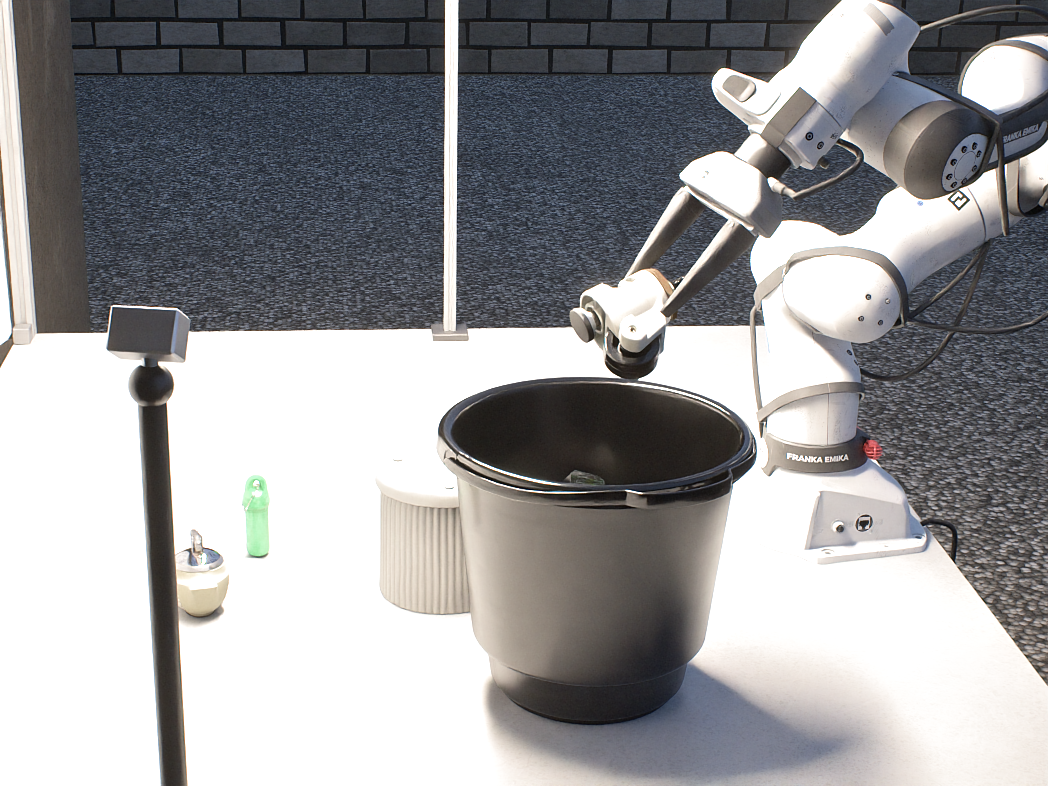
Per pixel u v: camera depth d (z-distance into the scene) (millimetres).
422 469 1997
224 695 1805
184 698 1797
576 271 6644
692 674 1866
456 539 1957
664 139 9025
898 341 5908
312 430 2523
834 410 2106
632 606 1680
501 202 7662
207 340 2902
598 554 1649
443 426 1746
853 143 1761
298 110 9581
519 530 1664
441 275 6557
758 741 1740
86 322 4584
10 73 2742
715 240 1685
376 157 8482
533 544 1662
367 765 1685
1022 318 6186
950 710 1804
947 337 2131
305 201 7613
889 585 2079
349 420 2564
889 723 1777
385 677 1847
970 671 1883
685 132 9209
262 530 2103
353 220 7314
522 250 6915
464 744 1724
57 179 4117
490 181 8042
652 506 1597
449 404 2635
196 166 8225
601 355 2868
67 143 4294
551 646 1704
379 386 2705
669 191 7923
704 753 1717
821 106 1680
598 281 6522
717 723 1771
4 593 2013
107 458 2407
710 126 9377
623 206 7637
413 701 1801
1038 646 3859
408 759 1696
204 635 1927
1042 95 1787
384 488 1965
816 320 2032
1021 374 5608
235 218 7310
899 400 5354
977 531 4440
